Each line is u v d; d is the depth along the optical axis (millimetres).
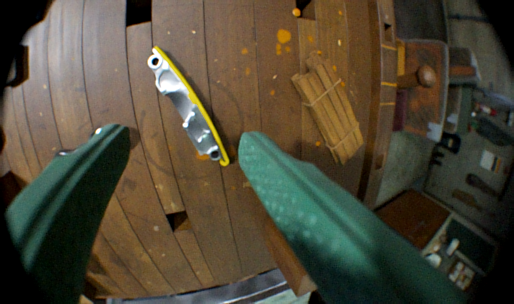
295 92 175
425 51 920
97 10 83
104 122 120
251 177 75
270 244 211
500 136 1190
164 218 169
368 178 275
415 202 1925
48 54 73
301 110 184
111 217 146
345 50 178
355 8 163
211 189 178
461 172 2096
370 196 294
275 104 172
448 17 1512
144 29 108
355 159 241
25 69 62
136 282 183
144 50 115
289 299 283
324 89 170
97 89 109
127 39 105
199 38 128
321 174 55
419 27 1396
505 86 969
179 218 201
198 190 173
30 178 92
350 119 193
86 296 130
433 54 866
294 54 161
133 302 220
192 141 149
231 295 262
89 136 106
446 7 1454
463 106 1162
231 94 154
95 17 85
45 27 60
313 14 154
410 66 1096
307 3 156
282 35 150
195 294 260
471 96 1056
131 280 179
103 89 111
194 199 175
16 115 69
